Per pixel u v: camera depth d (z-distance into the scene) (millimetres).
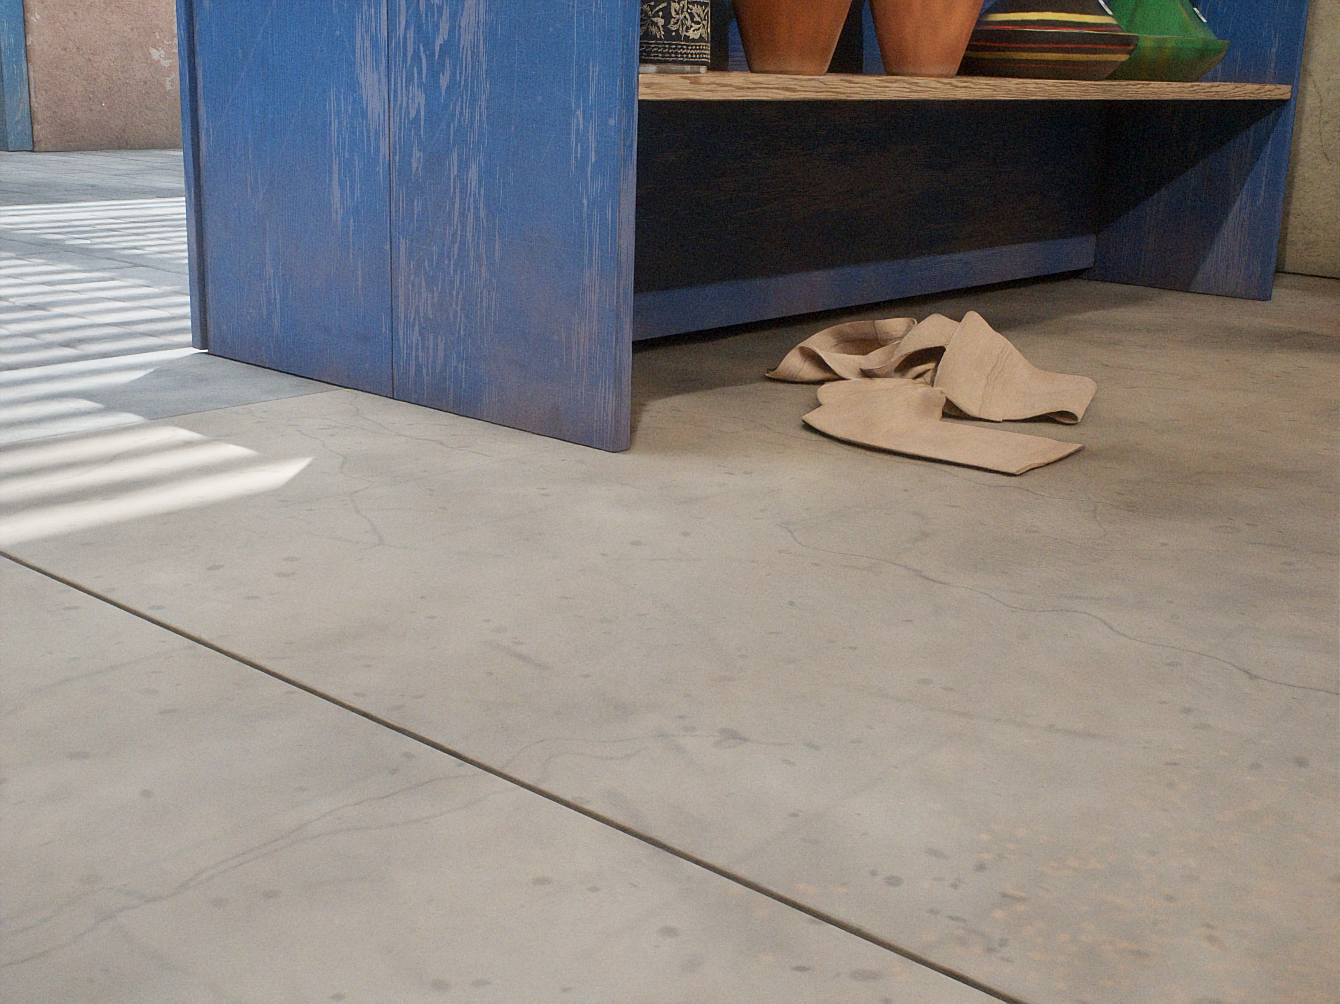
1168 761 774
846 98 1476
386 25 1418
